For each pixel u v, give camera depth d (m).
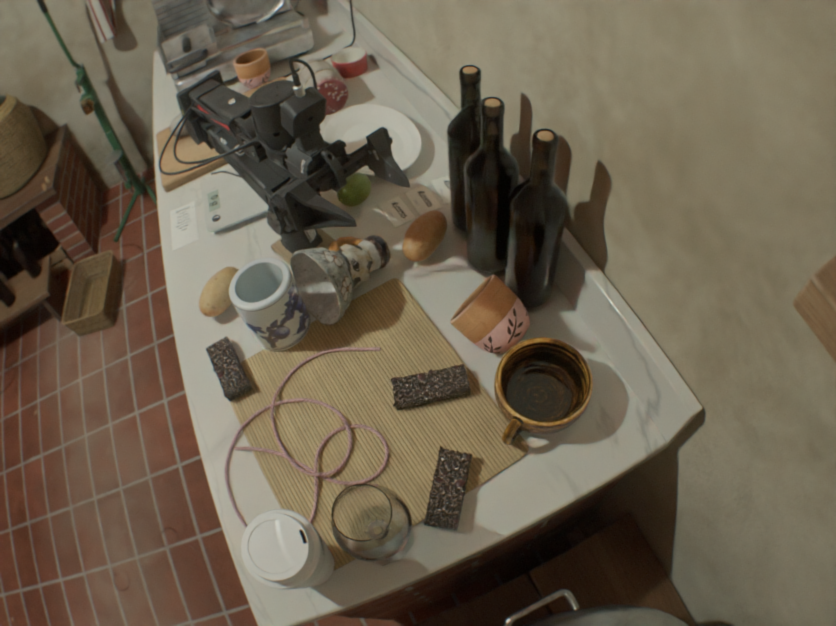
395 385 0.724
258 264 0.748
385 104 1.129
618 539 0.884
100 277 2.111
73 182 2.089
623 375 0.722
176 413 1.721
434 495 0.635
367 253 0.812
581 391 0.697
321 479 0.670
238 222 0.932
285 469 0.679
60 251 2.061
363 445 0.694
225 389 0.736
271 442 0.702
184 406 1.736
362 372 0.756
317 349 0.782
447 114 0.949
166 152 1.078
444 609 1.328
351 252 0.791
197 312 0.840
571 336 0.771
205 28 1.110
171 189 1.024
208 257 0.908
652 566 0.844
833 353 0.182
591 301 0.733
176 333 0.819
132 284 2.077
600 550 0.876
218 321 0.827
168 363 1.840
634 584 0.829
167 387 1.782
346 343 0.785
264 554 0.485
